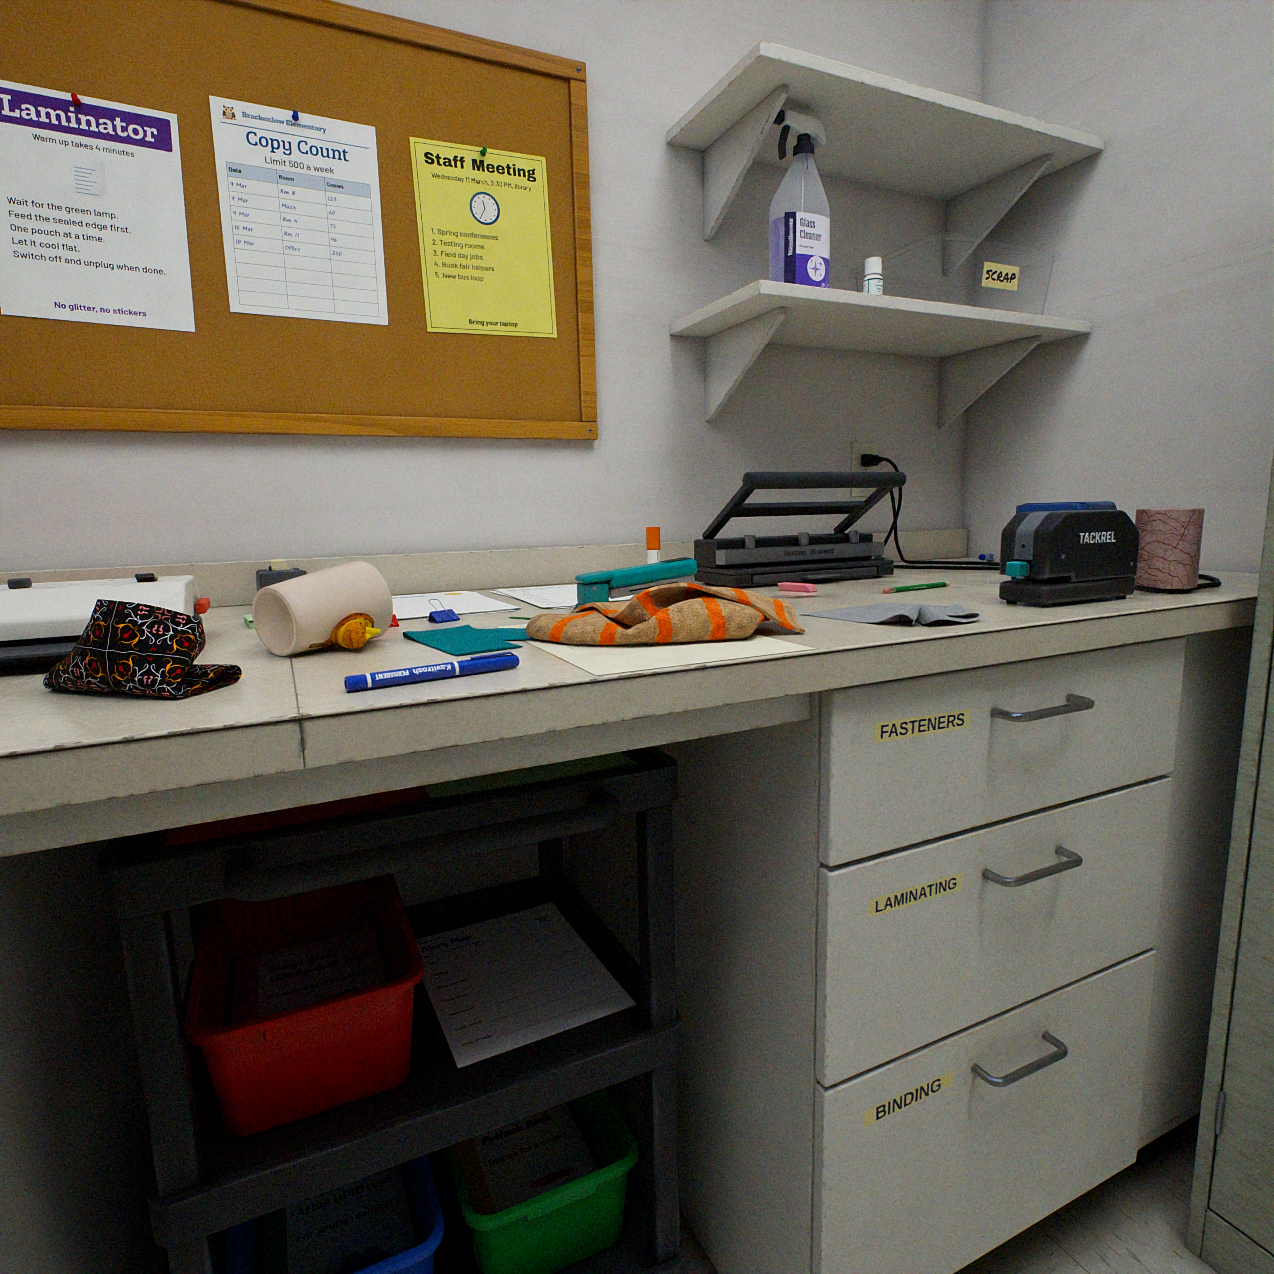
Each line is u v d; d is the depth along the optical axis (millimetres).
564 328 1295
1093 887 927
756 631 781
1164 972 1060
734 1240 981
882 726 738
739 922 895
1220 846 1078
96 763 449
